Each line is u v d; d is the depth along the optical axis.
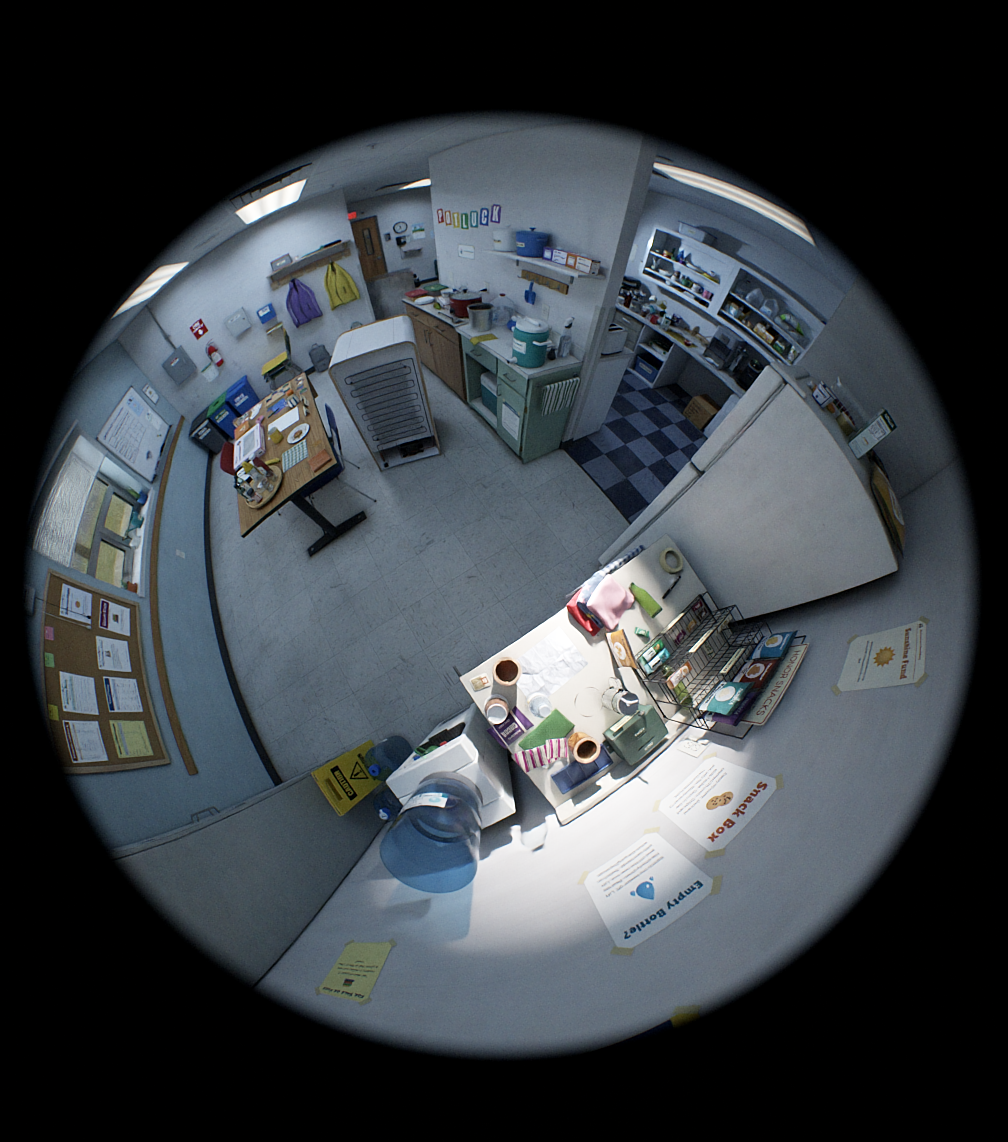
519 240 0.742
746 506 0.697
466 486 2.119
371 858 0.903
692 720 0.771
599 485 2.158
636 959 0.125
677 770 0.613
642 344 2.275
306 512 1.563
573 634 0.946
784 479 0.514
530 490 2.122
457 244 1.149
